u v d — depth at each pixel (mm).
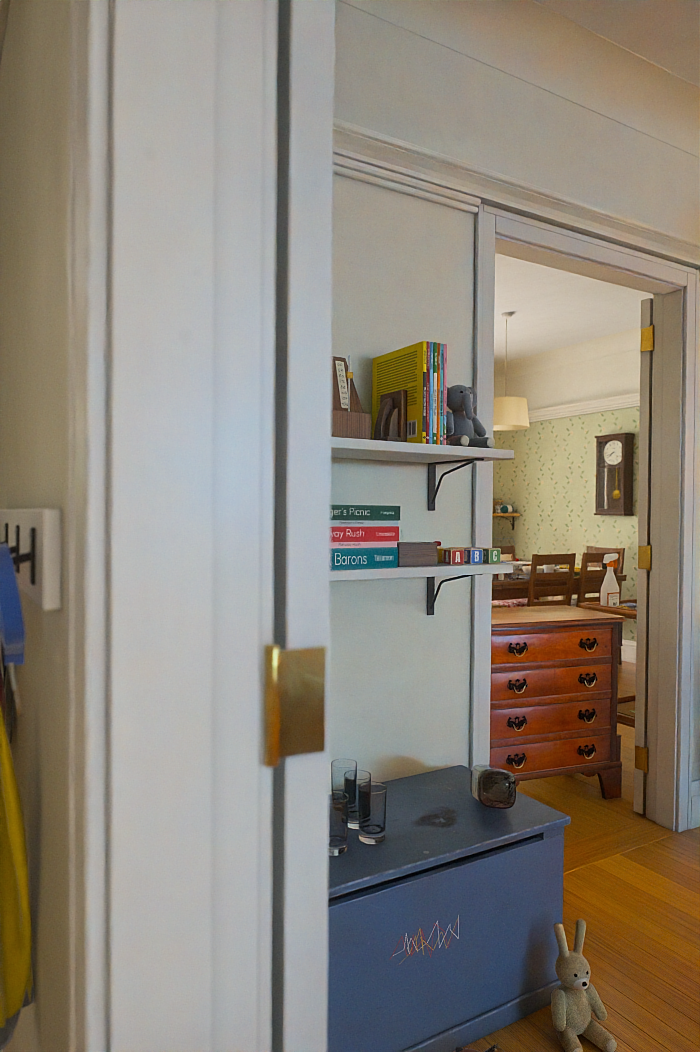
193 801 532
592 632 2875
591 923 2018
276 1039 610
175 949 527
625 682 4975
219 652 553
